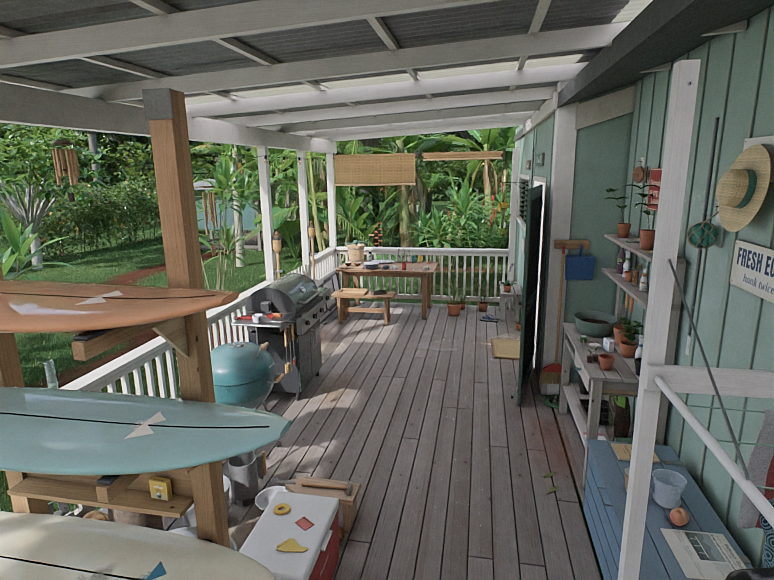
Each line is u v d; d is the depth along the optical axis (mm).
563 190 4437
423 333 6784
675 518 2315
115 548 1872
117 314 1344
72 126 2913
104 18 2053
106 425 1630
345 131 6843
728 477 2441
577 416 3890
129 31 1984
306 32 2433
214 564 1777
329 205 8132
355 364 5744
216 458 1421
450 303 7675
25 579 1734
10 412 1729
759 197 2129
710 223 2611
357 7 1793
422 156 7592
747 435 2304
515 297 7718
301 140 6604
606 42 2526
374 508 3298
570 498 3363
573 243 4505
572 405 4070
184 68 3037
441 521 3166
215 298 1397
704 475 2720
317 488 3144
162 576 1735
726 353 2519
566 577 2717
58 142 2852
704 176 2823
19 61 2111
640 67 3081
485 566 2802
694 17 1857
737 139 2470
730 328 2486
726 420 1088
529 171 6896
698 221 2885
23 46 2091
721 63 2659
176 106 1635
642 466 1602
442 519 3184
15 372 2066
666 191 1407
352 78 3668
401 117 5691
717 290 2632
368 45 2794
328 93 3839
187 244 1718
